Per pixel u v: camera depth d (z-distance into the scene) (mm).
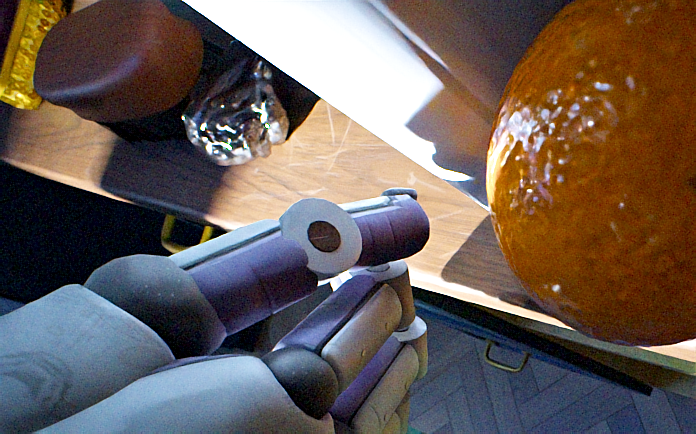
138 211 1875
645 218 114
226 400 133
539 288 137
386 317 176
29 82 611
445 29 142
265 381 139
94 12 403
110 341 129
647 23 112
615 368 998
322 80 150
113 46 376
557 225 121
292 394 144
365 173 299
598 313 133
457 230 250
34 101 620
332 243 158
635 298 125
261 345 2205
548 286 134
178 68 367
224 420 132
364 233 163
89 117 449
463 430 1519
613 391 1271
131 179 477
